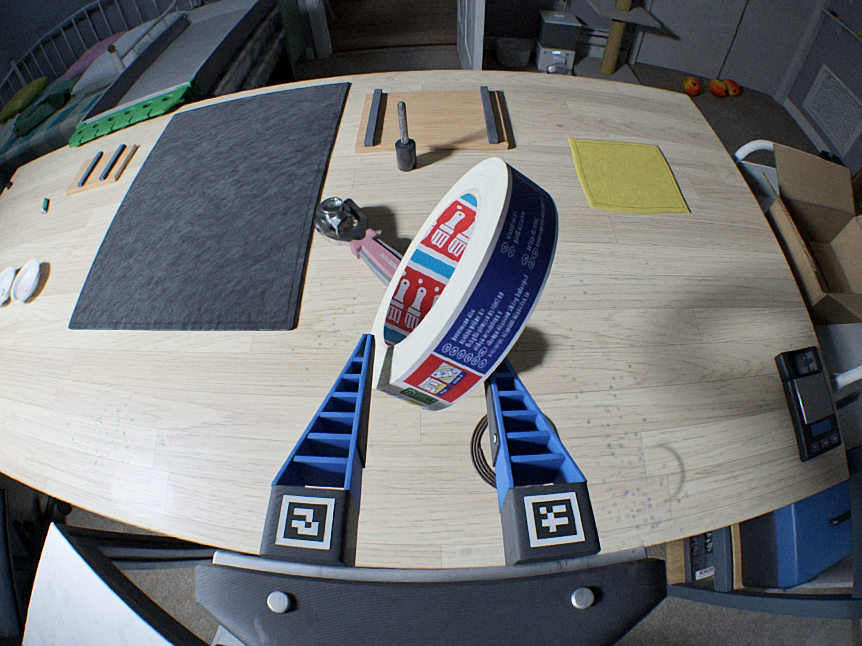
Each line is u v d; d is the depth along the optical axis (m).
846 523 0.437
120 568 0.353
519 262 0.132
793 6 1.379
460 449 0.331
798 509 0.475
